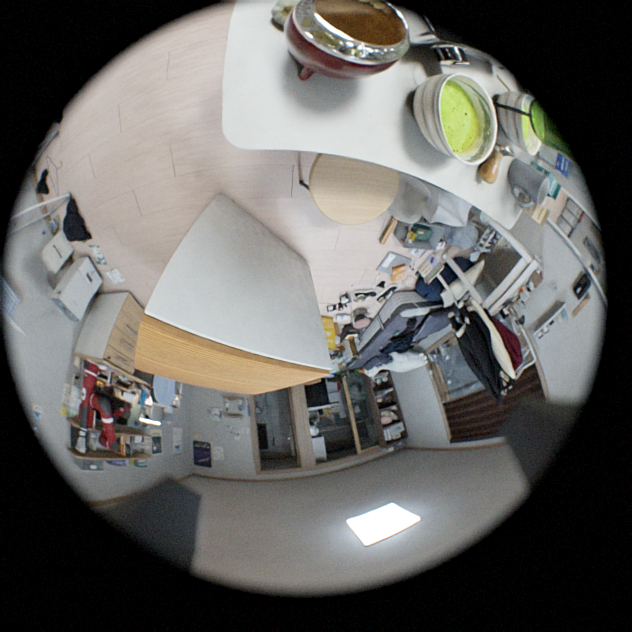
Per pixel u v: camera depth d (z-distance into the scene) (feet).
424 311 5.314
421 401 7.566
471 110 0.218
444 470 3.078
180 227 2.786
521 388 2.203
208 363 1.583
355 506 3.025
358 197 1.565
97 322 2.714
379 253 4.163
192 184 2.234
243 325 1.643
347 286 5.024
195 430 7.750
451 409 5.224
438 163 0.568
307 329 2.562
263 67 0.244
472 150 0.356
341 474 6.545
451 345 6.486
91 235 1.986
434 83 0.170
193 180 2.186
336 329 6.452
